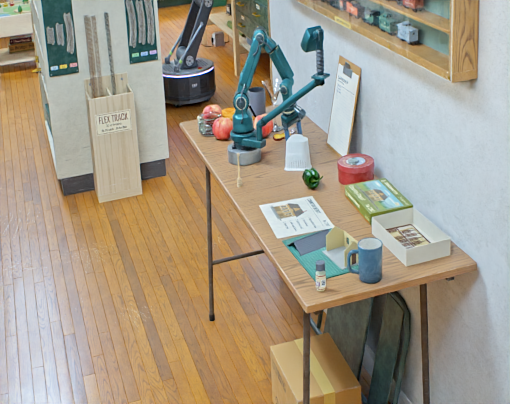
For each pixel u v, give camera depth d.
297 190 3.321
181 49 7.465
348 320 3.653
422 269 2.688
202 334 4.135
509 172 2.487
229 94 7.635
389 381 3.341
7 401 3.773
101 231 5.274
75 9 5.543
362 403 3.564
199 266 4.762
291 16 4.205
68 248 5.098
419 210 3.091
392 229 2.933
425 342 2.975
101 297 4.537
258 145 3.536
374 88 3.344
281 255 2.847
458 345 2.927
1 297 4.624
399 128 3.169
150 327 4.230
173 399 3.691
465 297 2.837
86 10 5.566
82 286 4.662
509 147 2.471
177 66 7.280
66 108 5.685
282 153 3.690
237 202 3.263
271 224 3.063
